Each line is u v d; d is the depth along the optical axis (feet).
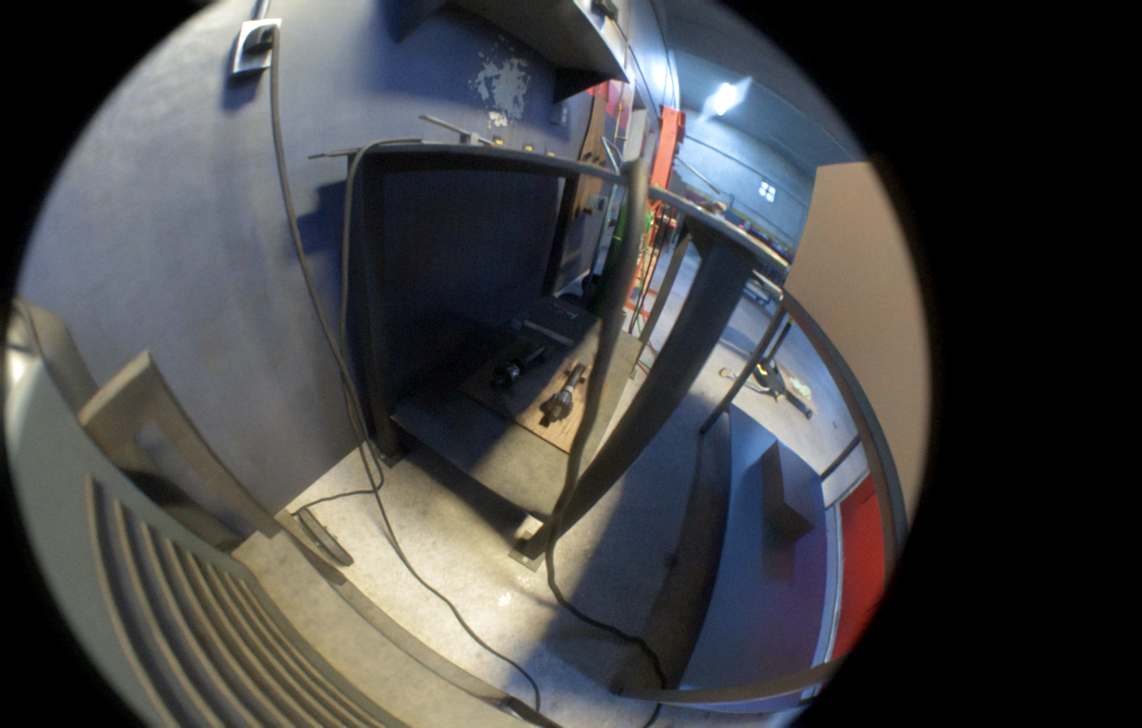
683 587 2.253
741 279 0.623
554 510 1.477
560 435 2.826
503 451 2.695
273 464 2.317
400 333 3.023
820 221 1.056
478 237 3.218
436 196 2.363
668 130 3.526
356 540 2.573
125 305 0.756
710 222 0.558
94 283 0.501
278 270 1.601
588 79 2.106
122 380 0.342
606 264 4.820
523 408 3.032
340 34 0.694
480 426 2.874
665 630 1.918
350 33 0.727
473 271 3.514
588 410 1.036
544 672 1.760
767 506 2.058
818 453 3.699
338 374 2.572
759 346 2.704
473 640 2.000
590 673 1.706
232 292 1.388
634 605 2.192
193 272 1.089
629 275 0.673
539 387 3.270
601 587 2.374
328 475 3.030
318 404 2.522
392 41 0.957
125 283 0.705
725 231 0.539
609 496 3.144
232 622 0.395
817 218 1.106
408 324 3.055
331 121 1.207
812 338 1.422
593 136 3.770
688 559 2.498
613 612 2.164
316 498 2.814
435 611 2.178
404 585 2.326
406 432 3.568
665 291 3.643
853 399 0.712
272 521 0.975
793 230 13.581
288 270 1.666
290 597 0.847
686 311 0.820
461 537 2.734
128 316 0.799
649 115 6.568
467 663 1.831
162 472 0.808
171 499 0.777
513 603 2.278
